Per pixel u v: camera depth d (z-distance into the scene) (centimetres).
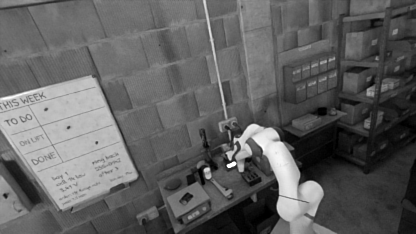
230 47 172.7
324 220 204.2
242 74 185.5
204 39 161.1
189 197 141.8
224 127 186.6
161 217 194.3
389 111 247.0
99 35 131.2
